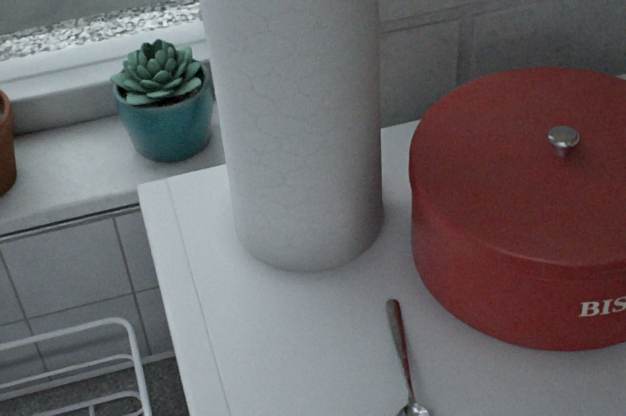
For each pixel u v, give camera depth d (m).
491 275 0.630
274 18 0.577
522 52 0.898
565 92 0.714
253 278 0.722
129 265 0.922
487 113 0.702
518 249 0.607
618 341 0.655
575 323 0.636
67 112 0.926
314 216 0.686
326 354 0.668
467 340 0.670
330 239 0.704
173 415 0.964
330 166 0.659
